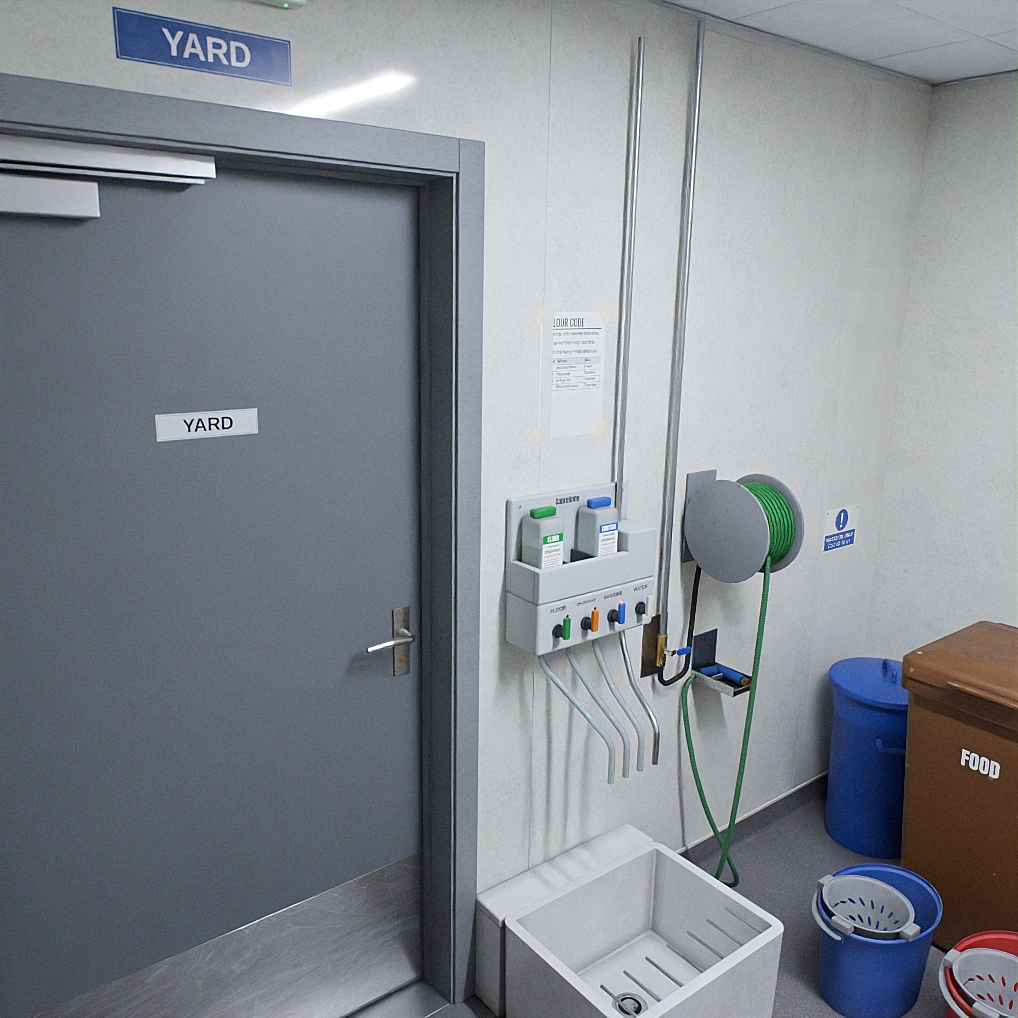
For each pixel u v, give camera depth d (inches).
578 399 85.33
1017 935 87.96
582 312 83.42
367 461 77.66
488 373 78.22
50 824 67.20
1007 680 88.30
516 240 77.19
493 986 89.57
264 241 68.22
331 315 72.83
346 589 78.97
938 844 96.99
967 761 92.30
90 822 69.05
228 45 59.56
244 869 78.36
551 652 90.08
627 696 98.83
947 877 96.95
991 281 108.86
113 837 70.43
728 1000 82.03
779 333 102.39
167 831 73.15
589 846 98.34
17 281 58.72
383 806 86.49
